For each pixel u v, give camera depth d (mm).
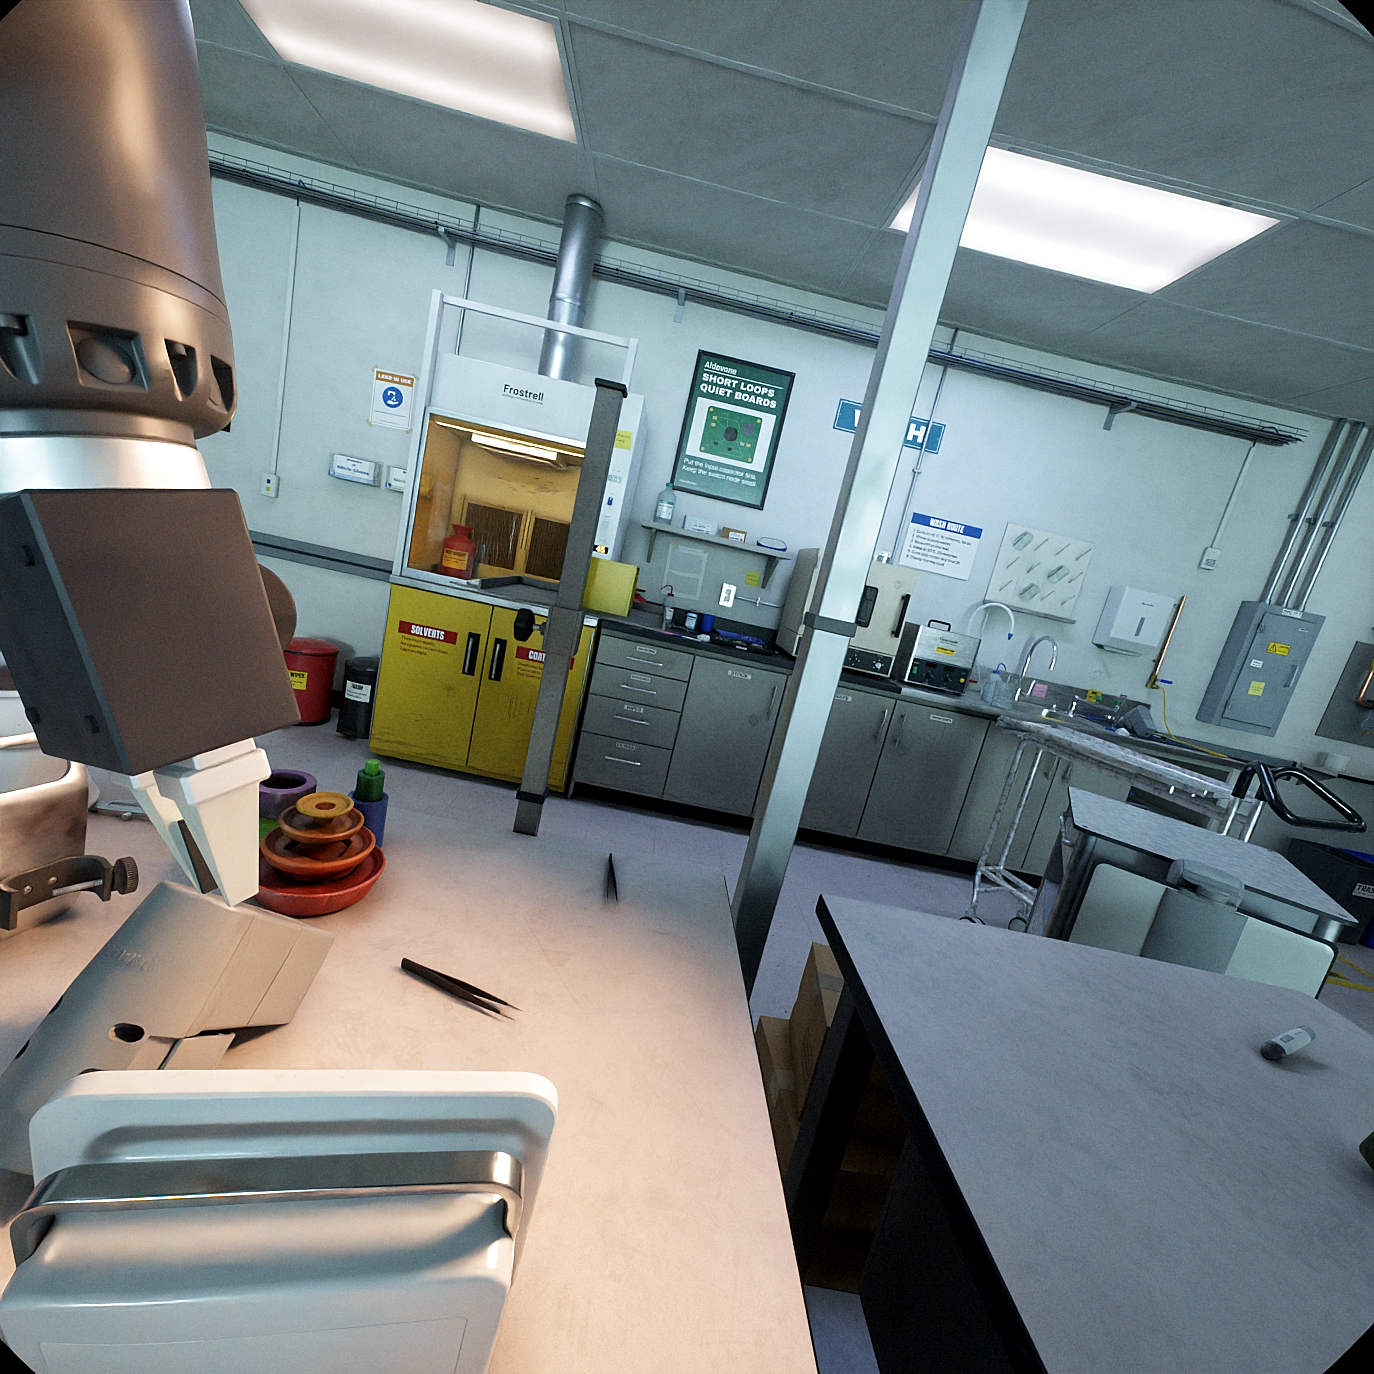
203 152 201
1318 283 2311
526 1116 289
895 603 2934
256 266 3107
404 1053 474
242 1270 236
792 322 3135
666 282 3044
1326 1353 406
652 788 2984
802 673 868
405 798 2633
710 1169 438
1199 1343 403
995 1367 623
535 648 2828
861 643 2966
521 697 2869
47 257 159
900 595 2927
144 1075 254
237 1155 265
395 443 3275
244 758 213
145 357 179
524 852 813
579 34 1922
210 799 206
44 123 155
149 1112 250
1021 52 1664
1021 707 3426
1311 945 1069
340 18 2090
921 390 3275
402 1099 271
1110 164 1959
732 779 2984
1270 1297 445
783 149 2203
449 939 613
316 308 3147
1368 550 3478
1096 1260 442
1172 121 1773
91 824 668
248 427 3246
